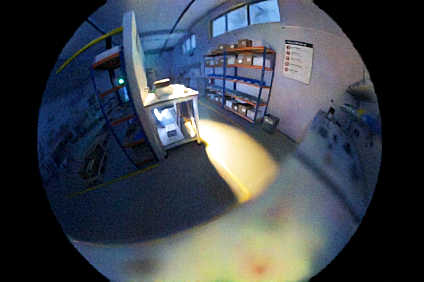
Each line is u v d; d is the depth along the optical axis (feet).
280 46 3.660
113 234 1.500
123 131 7.356
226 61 7.425
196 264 0.341
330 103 2.618
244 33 5.101
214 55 9.111
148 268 0.199
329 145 1.137
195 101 4.160
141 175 4.046
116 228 1.780
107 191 2.965
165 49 20.080
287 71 4.308
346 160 0.778
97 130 8.197
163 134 5.448
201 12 5.673
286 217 0.562
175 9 4.255
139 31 6.735
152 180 3.898
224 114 8.961
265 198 0.760
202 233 0.563
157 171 4.304
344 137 1.427
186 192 3.571
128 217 2.361
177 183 3.874
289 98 5.113
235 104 8.777
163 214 2.785
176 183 3.871
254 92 7.597
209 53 8.561
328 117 1.787
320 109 3.374
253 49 4.905
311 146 1.256
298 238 0.351
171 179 4.012
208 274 0.265
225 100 10.057
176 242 0.484
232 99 9.754
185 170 4.409
